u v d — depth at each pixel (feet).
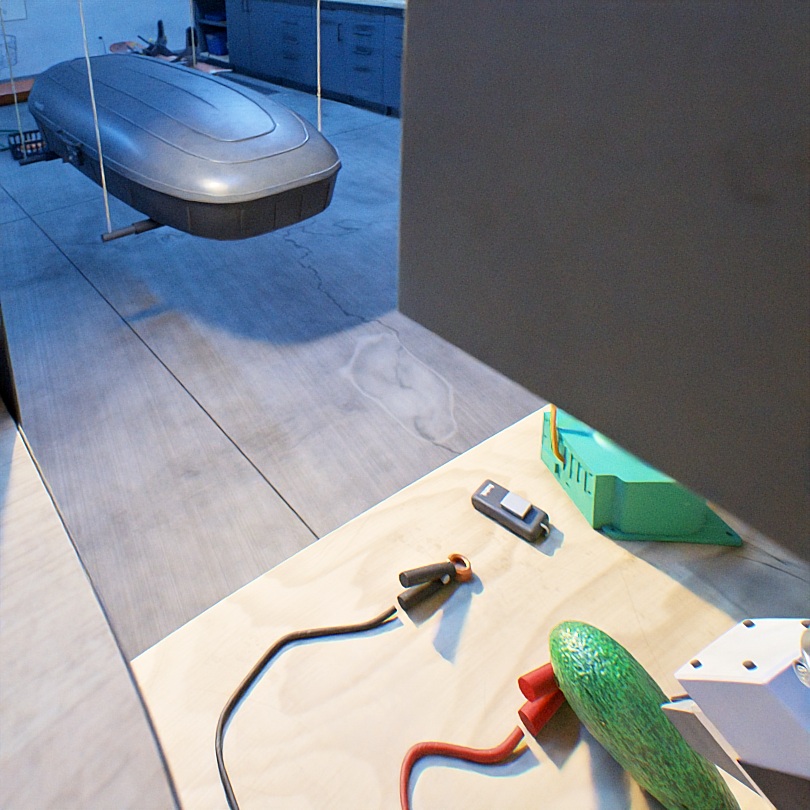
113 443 7.515
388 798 2.123
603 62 0.506
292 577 2.663
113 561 6.191
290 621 2.514
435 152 0.661
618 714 2.092
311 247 11.404
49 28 23.309
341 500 6.628
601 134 0.519
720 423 0.504
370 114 18.252
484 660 2.395
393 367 8.399
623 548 2.749
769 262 0.454
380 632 2.469
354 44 18.404
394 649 2.421
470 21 0.594
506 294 0.629
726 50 0.444
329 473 6.937
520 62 0.562
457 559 2.673
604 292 0.547
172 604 5.792
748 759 1.731
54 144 10.250
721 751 1.851
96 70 10.404
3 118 20.316
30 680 0.859
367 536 2.806
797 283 0.447
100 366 8.788
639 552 2.739
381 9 17.261
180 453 7.310
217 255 11.350
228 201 7.022
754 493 0.504
